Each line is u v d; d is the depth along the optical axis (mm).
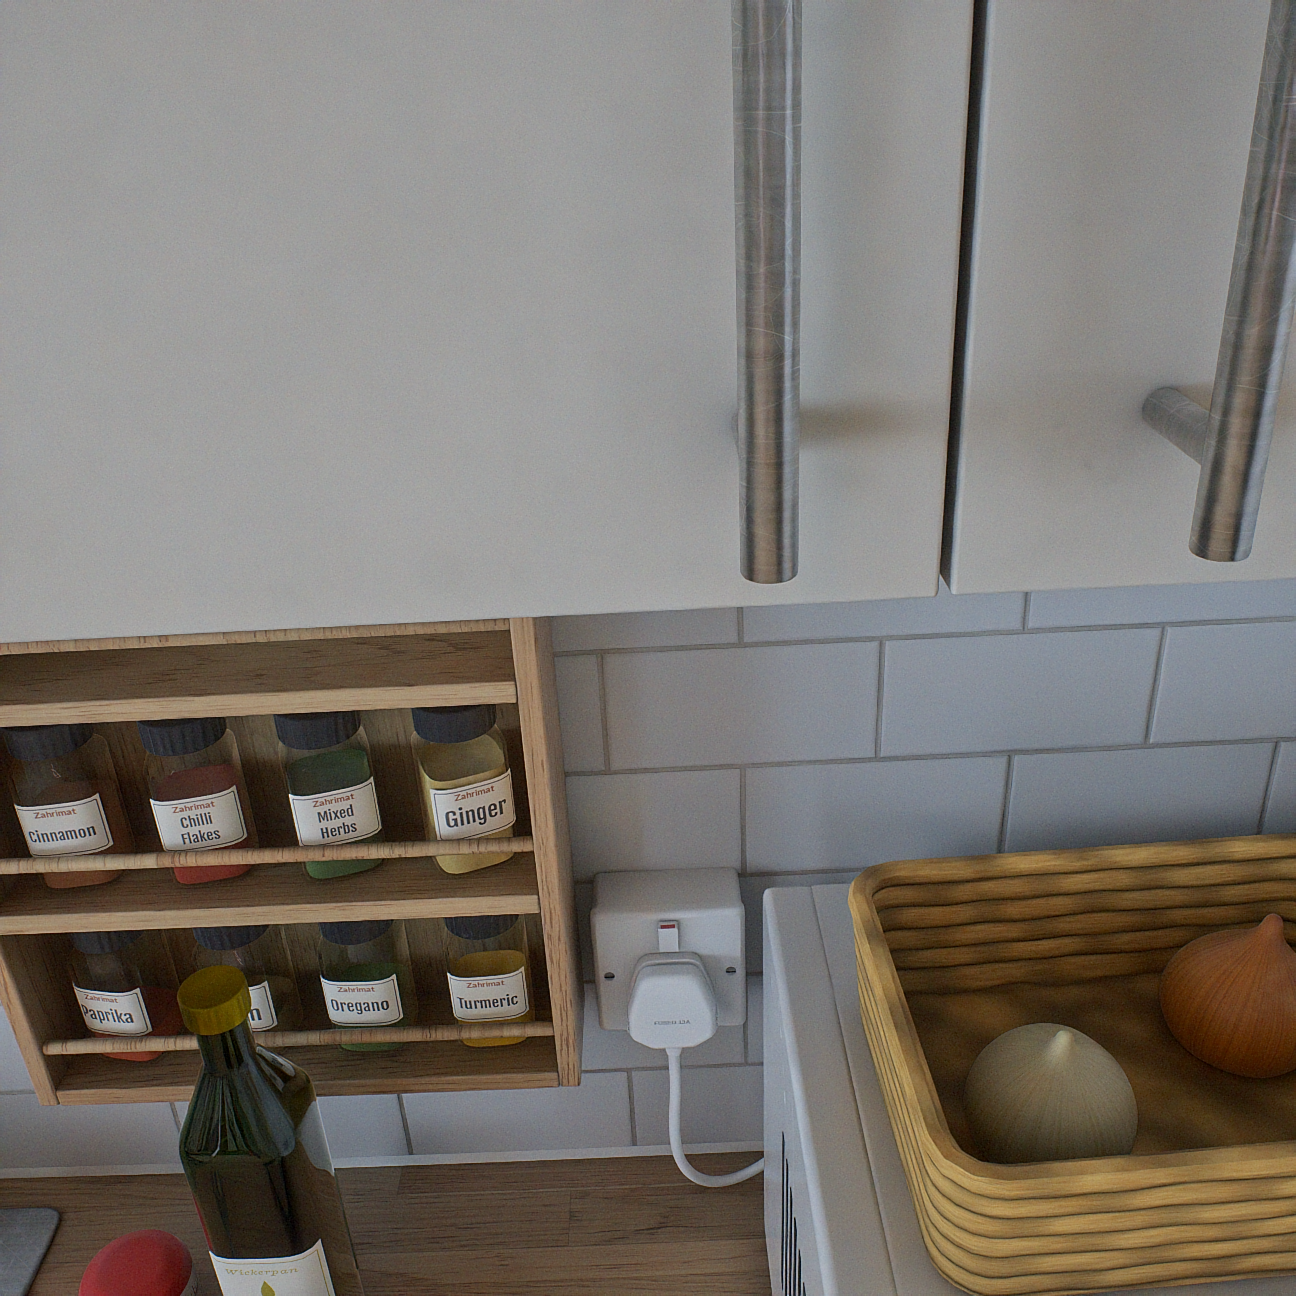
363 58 244
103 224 258
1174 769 691
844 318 268
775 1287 678
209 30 241
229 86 246
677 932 679
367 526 289
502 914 669
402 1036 678
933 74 246
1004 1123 440
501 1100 801
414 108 248
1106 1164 388
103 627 300
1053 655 657
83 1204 805
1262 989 476
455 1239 769
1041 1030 459
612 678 661
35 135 250
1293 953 489
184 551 291
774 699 668
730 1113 809
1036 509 289
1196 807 703
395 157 253
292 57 244
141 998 686
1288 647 657
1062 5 241
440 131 250
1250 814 706
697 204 257
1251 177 219
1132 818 706
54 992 698
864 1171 477
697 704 669
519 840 621
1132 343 271
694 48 244
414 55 244
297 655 611
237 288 264
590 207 257
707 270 264
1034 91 248
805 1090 515
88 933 665
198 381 273
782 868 719
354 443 280
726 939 690
